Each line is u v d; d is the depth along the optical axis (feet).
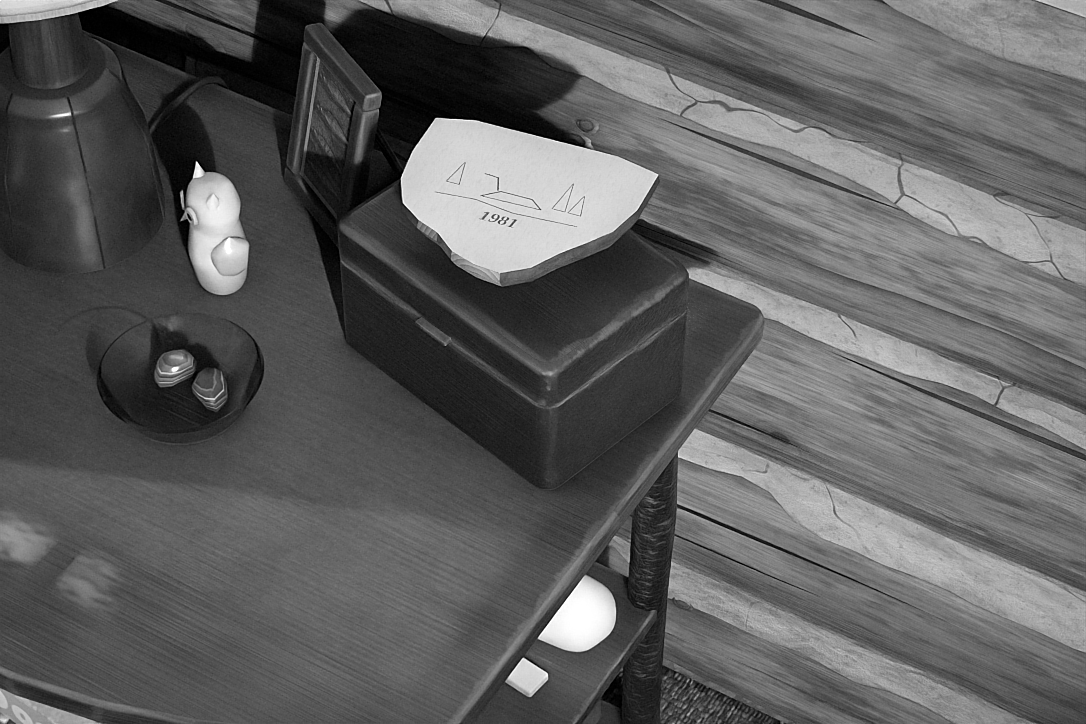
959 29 5.281
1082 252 5.530
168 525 5.158
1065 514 6.001
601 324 5.041
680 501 6.802
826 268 5.879
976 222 5.636
